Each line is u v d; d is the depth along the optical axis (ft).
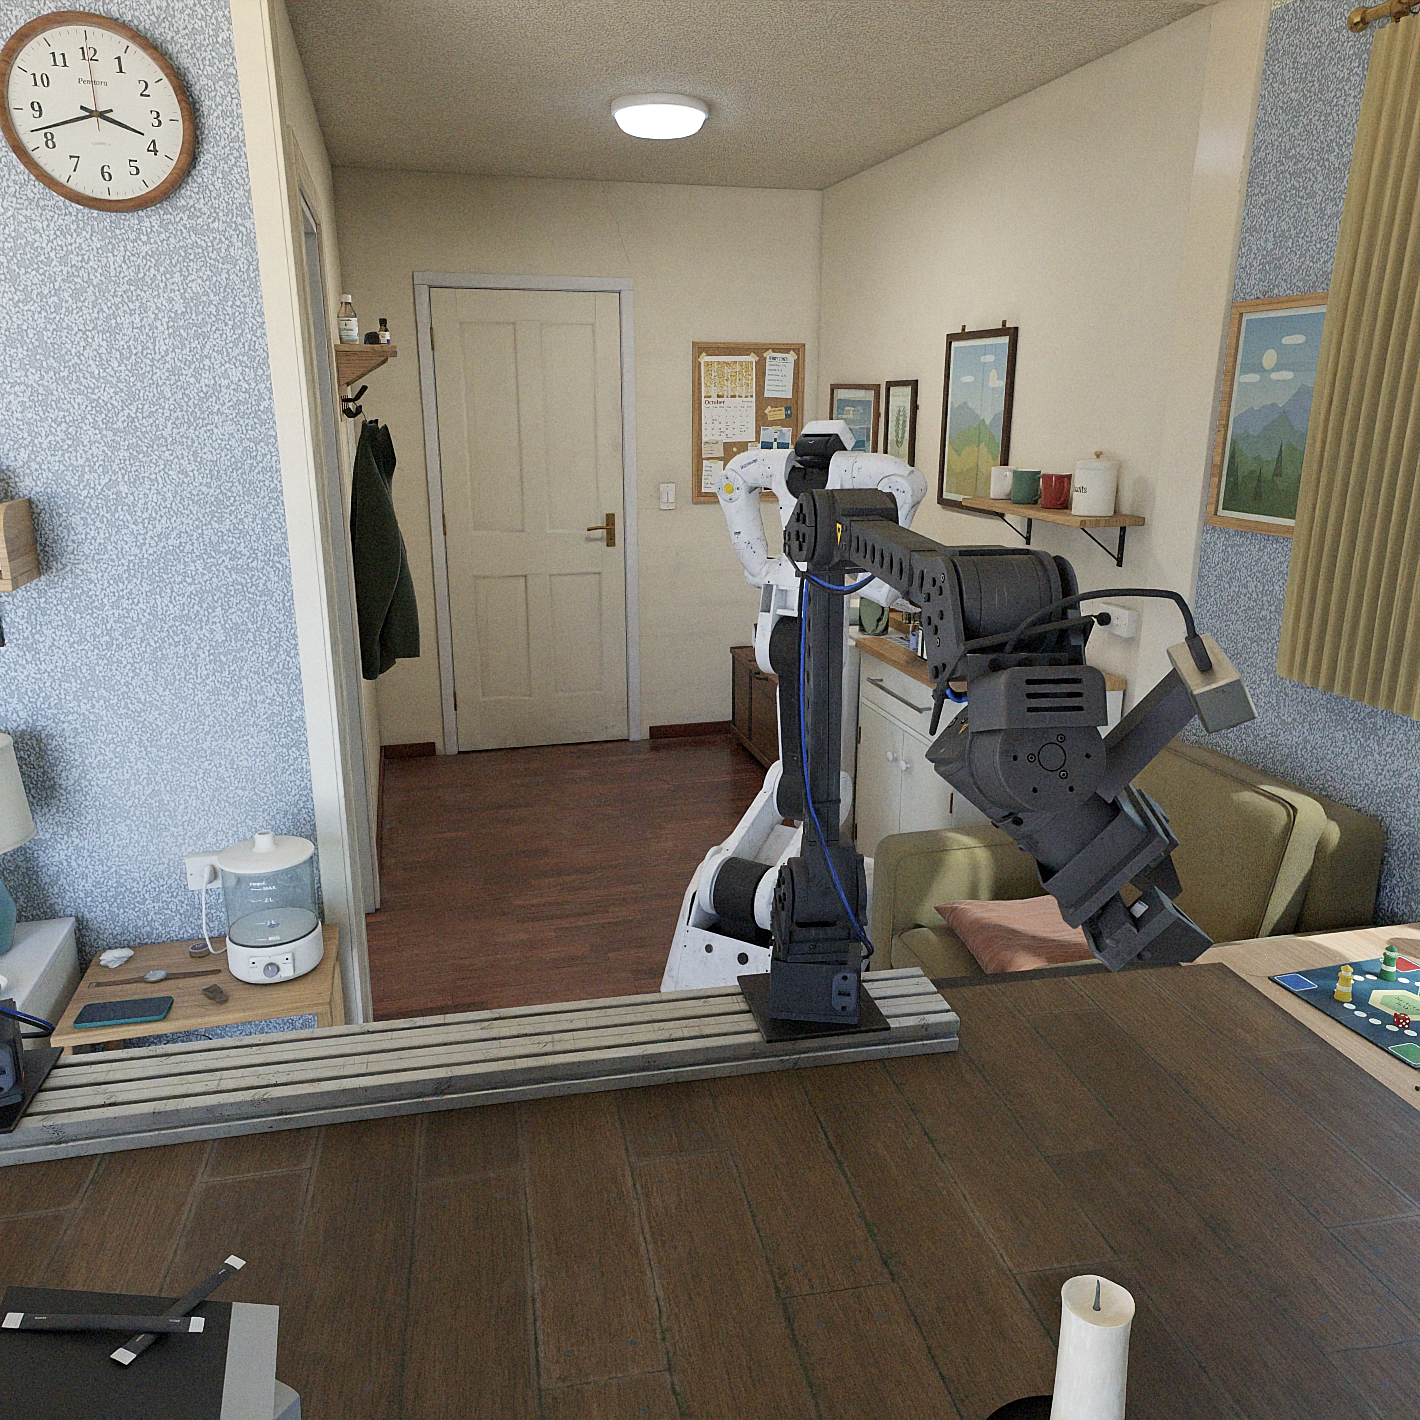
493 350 16.068
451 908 12.187
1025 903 8.510
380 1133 3.725
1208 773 8.056
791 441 17.424
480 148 13.787
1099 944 2.048
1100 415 10.425
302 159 8.442
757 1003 4.201
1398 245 7.079
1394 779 7.578
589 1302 3.042
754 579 10.183
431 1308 3.026
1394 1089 4.884
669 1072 3.966
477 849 13.747
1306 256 8.023
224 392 7.189
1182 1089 3.965
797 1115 3.809
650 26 9.186
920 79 10.752
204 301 7.042
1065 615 2.174
